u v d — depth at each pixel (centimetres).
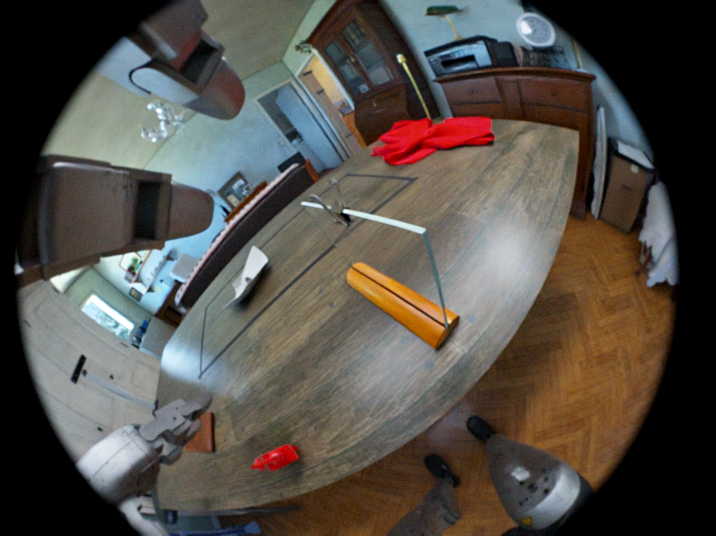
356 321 23.5
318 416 17.8
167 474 17.8
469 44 37.8
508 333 13.4
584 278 49.7
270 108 310.4
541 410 38.1
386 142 62.7
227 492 13.2
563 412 30.7
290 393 21.4
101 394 36.2
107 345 61.0
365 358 19.9
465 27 35.8
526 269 15.3
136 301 235.6
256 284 44.3
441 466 44.9
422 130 55.9
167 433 7.6
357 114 168.4
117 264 188.9
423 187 33.7
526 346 57.5
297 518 46.0
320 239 40.6
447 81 73.8
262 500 11.8
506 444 18.0
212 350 38.1
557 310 54.8
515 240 17.7
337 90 372.7
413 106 116.6
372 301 23.5
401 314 19.2
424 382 15.3
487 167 27.8
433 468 45.9
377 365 18.7
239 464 16.5
